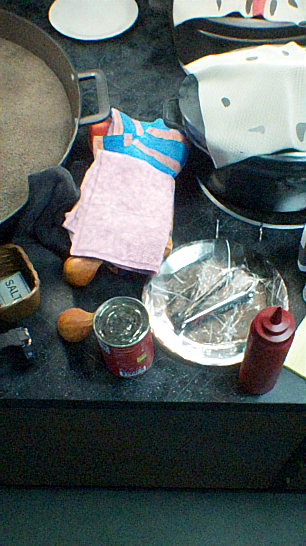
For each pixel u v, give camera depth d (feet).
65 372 2.527
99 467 4.042
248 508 5.031
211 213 3.010
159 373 2.527
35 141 3.039
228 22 3.119
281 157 2.585
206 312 2.631
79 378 2.512
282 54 2.889
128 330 2.249
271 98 2.624
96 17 3.879
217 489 4.666
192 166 3.187
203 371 2.534
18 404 2.519
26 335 2.404
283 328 1.992
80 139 3.292
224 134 2.638
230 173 2.799
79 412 2.880
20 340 2.364
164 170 2.969
